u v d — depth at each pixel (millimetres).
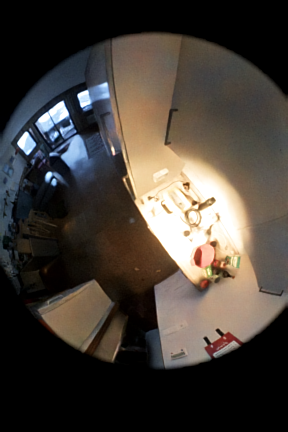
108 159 2239
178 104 247
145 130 351
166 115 323
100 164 2173
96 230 1607
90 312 483
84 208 1739
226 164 258
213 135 235
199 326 211
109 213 1748
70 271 1178
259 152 130
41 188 1362
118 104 189
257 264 225
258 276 207
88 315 406
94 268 1323
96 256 1423
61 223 1549
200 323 238
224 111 145
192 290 712
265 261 176
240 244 666
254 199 208
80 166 2146
